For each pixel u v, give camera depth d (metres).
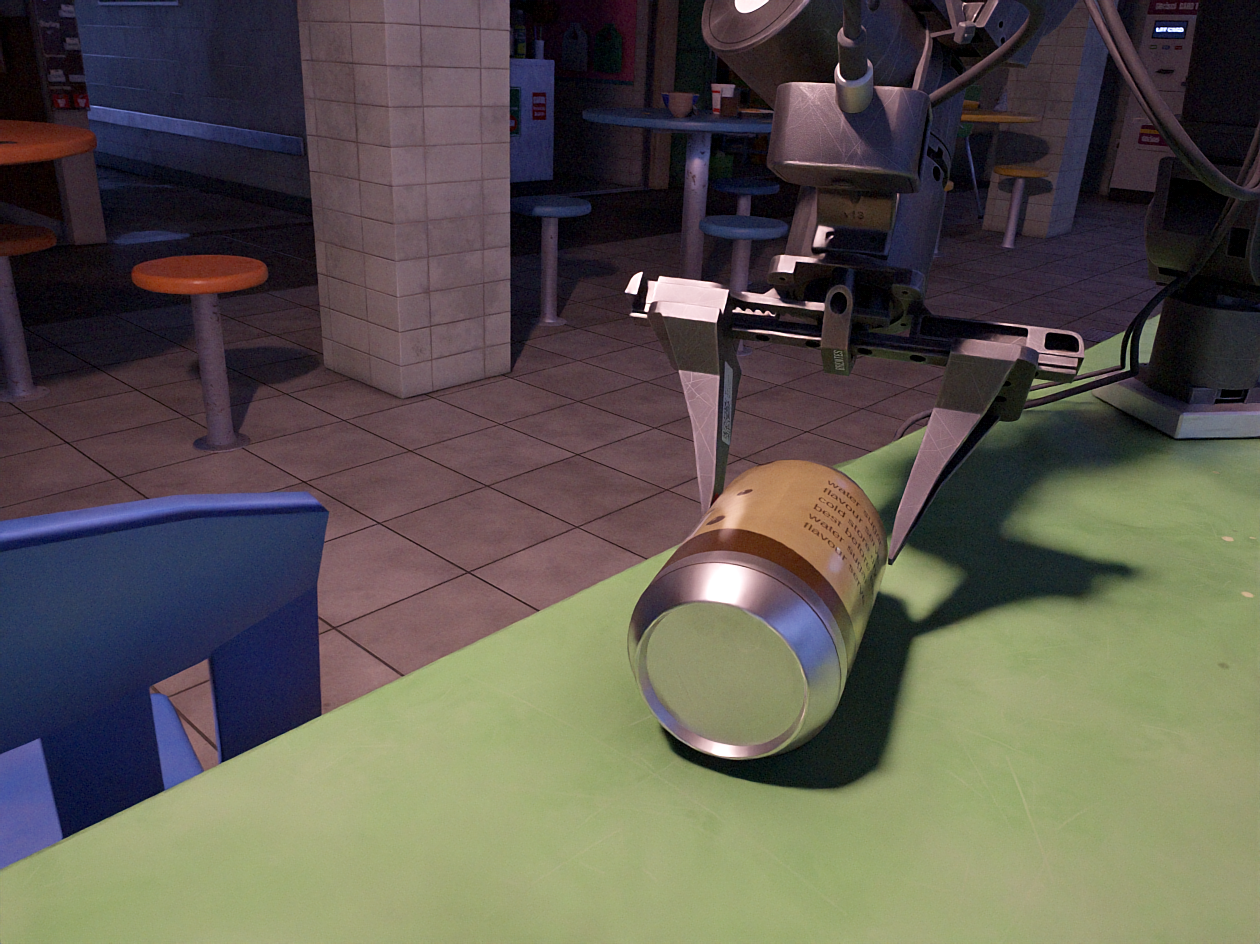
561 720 0.322
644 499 2.319
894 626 0.384
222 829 0.272
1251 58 0.521
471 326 3.016
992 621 0.391
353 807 0.281
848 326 0.370
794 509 0.320
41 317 3.583
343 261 2.932
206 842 0.267
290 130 5.823
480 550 2.051
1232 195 0.410
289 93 5.732
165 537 0.290
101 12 7.098
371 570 1.955
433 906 0.250
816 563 0.297
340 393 2.935
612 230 5.855
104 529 0.276
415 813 0.280
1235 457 0.572
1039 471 0.540
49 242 2.658
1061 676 0.357
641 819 0.282
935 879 0.265
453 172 2.807
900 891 0.261
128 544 0.281
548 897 0.254
